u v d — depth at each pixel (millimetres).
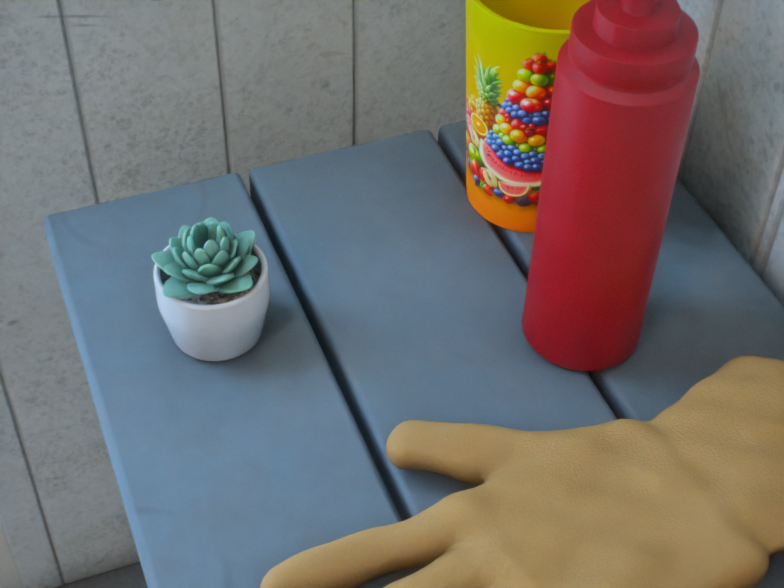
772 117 623
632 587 481
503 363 593
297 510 534
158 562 516
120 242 646
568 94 493
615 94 481
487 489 515
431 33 785
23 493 939
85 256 639
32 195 759
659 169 506
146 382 582
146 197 670
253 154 799
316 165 690
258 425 565
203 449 556
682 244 651
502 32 571
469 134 639
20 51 692
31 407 881
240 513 533
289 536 525
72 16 689
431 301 620
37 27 686
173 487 542
